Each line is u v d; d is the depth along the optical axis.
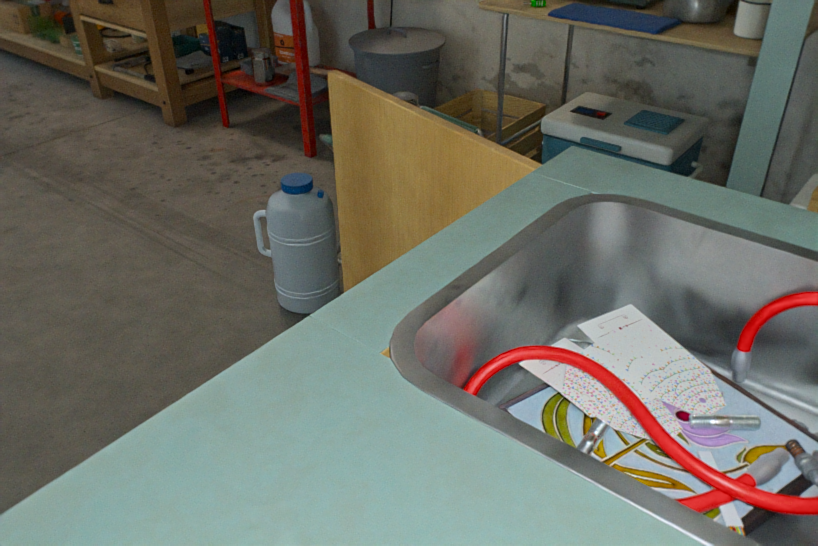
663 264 0.593
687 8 1.780
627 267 0.616
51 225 2.427
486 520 0.337
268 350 0.442
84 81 3.662
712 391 0.523
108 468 0.365
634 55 2.386
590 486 0.352
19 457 1.572
